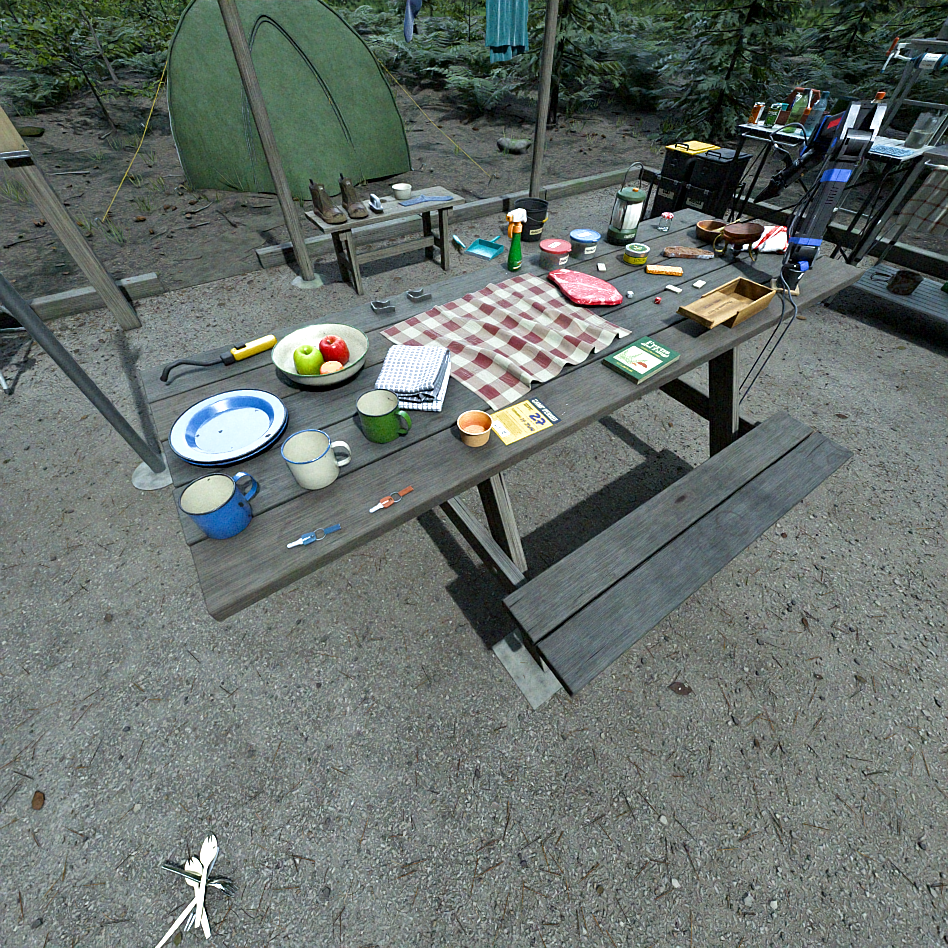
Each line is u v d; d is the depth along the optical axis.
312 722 1.201
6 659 1.303
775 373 2.322
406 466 0.848
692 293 1.345
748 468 1.269
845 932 0.944
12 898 0.964
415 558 1.548
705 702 1.246
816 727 1.206
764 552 1.581
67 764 1.130
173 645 1.336
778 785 1.117
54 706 1.220
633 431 2.005
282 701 1.235
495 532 1.112
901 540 1.622
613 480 1.800
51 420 2.011
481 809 1.078
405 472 0.838
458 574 1.508
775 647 1.352
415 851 1.024
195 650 1.327
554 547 1.585
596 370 1.068
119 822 1.054
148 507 1.685
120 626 1.373
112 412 1.544
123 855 1.014
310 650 1.327
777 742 1.181
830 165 1.196
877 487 1.795
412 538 1.604
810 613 1.428
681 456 1.901
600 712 1.225
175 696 1.241
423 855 1.020
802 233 1.271
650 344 1.119
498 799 1.092
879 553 1.583
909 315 2.757
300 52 3.897
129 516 1.656
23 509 1.672
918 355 2.453
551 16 2.776
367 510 0.776
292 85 3.877
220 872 0.996
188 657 1.313
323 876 0.994
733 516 1.153
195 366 1.061
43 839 1.031
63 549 1.556
